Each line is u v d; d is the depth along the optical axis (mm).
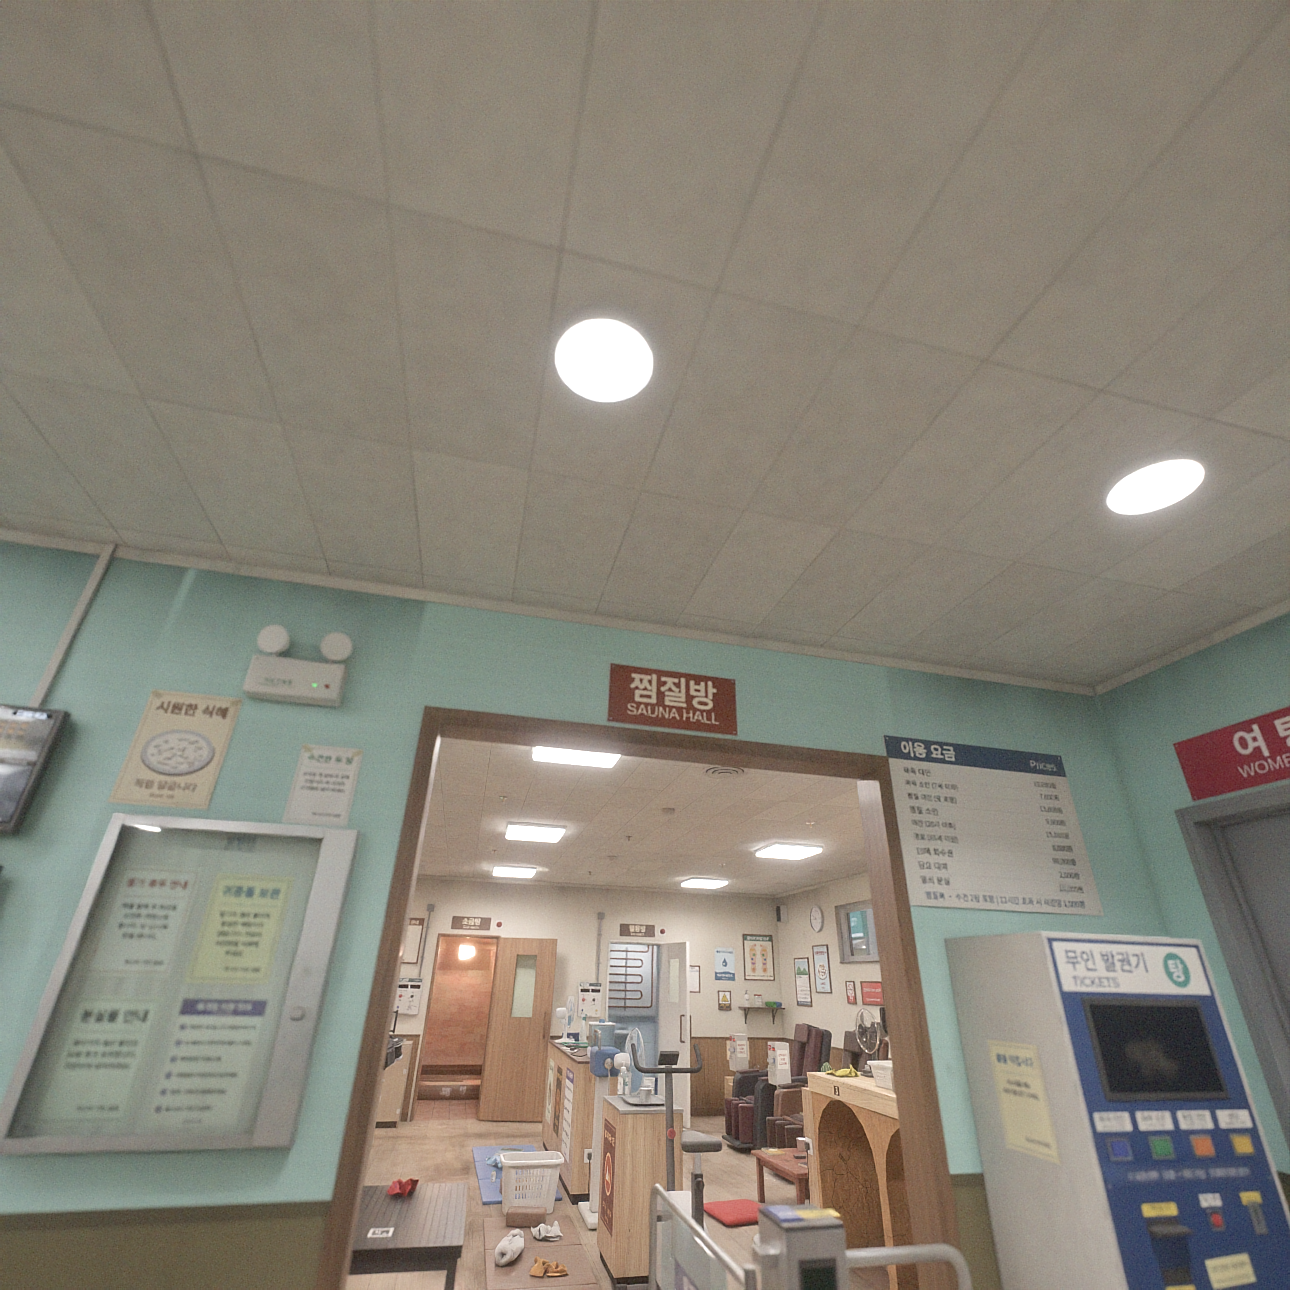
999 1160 1849
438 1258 2126
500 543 2012
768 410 1521
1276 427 1530
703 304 1287
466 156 1064
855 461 1662
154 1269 1411
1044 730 2677
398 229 1171
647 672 2331
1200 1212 1596
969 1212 1847
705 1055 8601
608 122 1017
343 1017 1686
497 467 1712
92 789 1766
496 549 2041
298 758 1927
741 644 2486
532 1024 8093
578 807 5085
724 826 5577
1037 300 1263
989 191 1092
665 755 2302
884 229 1151
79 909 1594
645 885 9151
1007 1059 1867
